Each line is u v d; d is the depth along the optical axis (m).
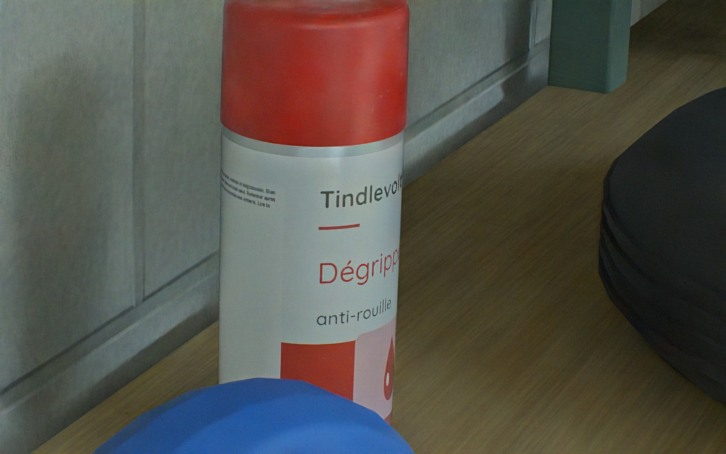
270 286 0.735
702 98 0.962
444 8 1.194
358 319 0.742
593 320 0.925
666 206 0.843
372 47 0.711
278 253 0.730
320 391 0.467
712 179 0.845
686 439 0.810
